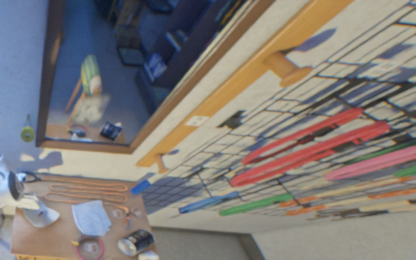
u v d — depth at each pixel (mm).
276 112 442
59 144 585
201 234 1551
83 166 727
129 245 596
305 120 458
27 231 668
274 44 309
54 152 655
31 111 492
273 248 1328
